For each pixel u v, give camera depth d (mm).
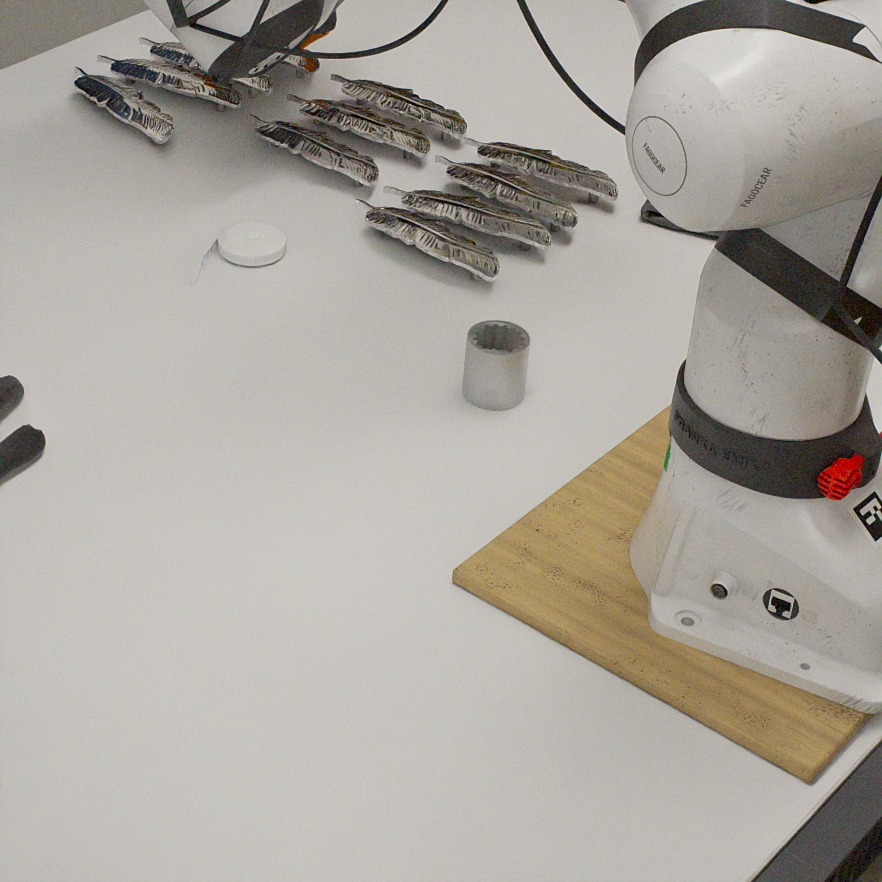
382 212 1657
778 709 1227
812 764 1191
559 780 1183
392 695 1231
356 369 1508
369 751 1192
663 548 1275
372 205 1704
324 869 1117
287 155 1764
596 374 1524
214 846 1126
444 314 1576
